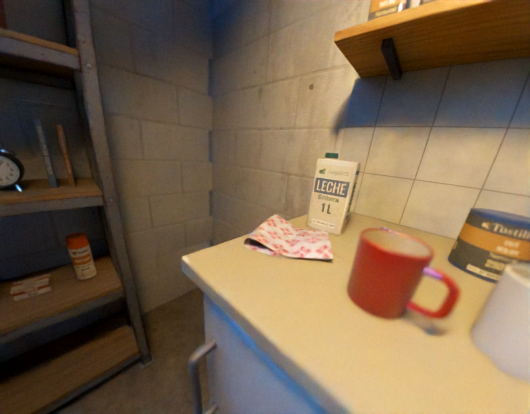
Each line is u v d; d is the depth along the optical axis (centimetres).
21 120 61.7
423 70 48.1
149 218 106.0
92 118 52.8
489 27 30.5
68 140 72.4
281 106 81.6
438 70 46.1
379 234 25.6
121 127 84.3
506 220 28.6
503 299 16.9
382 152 58.6
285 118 81.5
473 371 16.3
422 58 43.4
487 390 14.8
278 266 30.7
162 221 112.0
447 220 51.1
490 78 40.4
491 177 43.7
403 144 54.6
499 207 43.7
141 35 79.2
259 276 27.7
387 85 54.2
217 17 97.2
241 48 90.1
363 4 54.4
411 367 16.5
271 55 79.7
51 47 42.8
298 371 16.4
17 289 59.2
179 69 94.7
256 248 35.4
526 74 36.7
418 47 39.5
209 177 127.6
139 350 86.7
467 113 44.3
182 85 98.1
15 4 52.2
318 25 64.4
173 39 88.7
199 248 138.6
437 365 16.8
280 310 21.9
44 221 73.7
